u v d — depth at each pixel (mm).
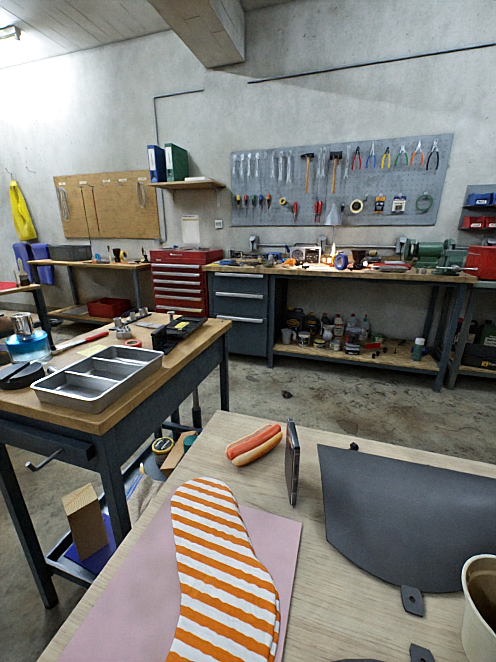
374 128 2340
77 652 294
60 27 2541
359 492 434
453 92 2128
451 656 294
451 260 1816
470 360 2172
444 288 2543
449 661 291
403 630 313
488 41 1992
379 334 2658
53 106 3151
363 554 374
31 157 3446
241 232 2946
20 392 644
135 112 2896
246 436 564
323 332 2799
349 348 2396
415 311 2674
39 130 3298
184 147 2855
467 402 2085
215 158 2796
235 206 2868
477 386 2299
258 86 2498
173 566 370
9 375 661
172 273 2770
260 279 2352
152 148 2653
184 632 306
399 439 1714
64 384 665
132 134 2976
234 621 314
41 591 918
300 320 2787
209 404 2057
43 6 2302
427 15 2044
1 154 3568
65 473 1471
